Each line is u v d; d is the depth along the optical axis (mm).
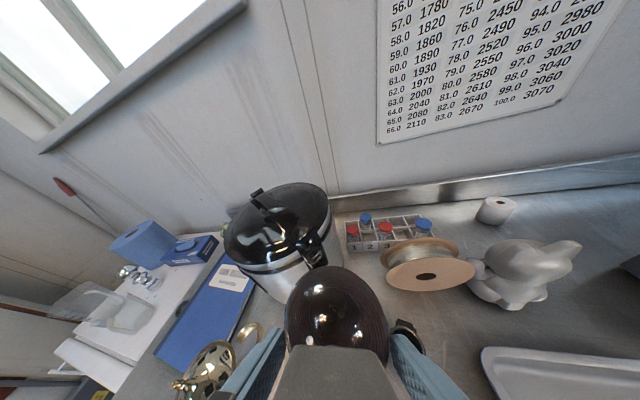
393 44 291
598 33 244
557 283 265
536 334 231
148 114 488
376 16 276
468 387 216
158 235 742
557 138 343
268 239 252
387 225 376
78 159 705
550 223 336
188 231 990
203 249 668
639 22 234
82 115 503
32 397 625
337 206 557
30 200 980
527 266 205
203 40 342
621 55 256
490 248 244
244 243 264
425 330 271
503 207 341
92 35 481
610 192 345
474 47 276
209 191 685
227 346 248
